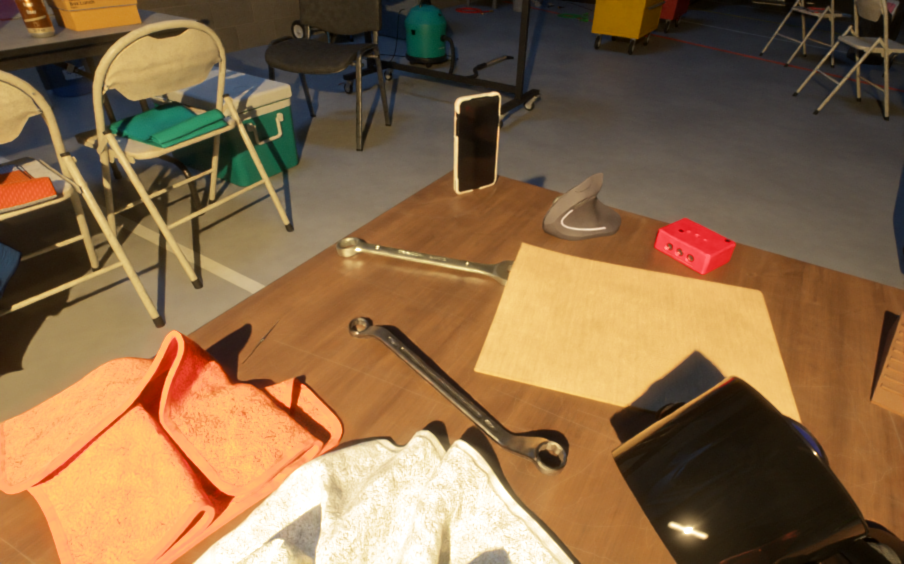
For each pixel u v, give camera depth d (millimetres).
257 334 500
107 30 1635
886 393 454
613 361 479
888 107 3422
